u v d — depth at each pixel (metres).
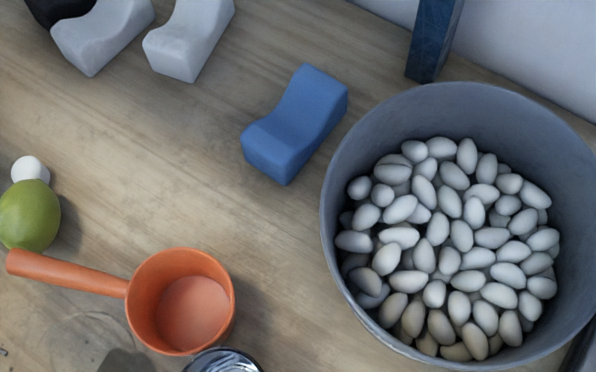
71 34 0.566
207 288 0.515
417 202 0.494
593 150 0.562
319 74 0.541
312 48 0.611
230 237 0.535
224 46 0.614
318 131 0.543
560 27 0.500
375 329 0.399
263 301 0.513
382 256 0.468
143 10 0.601
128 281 0.464
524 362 0.387
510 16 0.525
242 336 0.501
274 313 0.509
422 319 0.471
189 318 0.505
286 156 0.511
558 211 0.508
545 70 0.558
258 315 0.508
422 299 0.491
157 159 0.566
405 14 0.608
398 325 0.484
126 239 0.536
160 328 0.502
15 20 0.637
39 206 0.492
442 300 0.470
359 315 0.403
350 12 0.628
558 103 0.587
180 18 0.594
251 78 0.598
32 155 0.570
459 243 0.491
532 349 0.414
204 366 0.443
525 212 0.499
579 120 0.575
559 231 0.511
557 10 0.485
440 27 0.500
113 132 0.578
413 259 0.490
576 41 0.502
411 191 0.529
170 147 0.570
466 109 0.498
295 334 0.502
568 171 0.478
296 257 0.527
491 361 0.425
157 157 0.567
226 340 0.500
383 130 0.495
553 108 0.580
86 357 0.495
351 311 0.508
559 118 0.457
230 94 0.591
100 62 0.596
